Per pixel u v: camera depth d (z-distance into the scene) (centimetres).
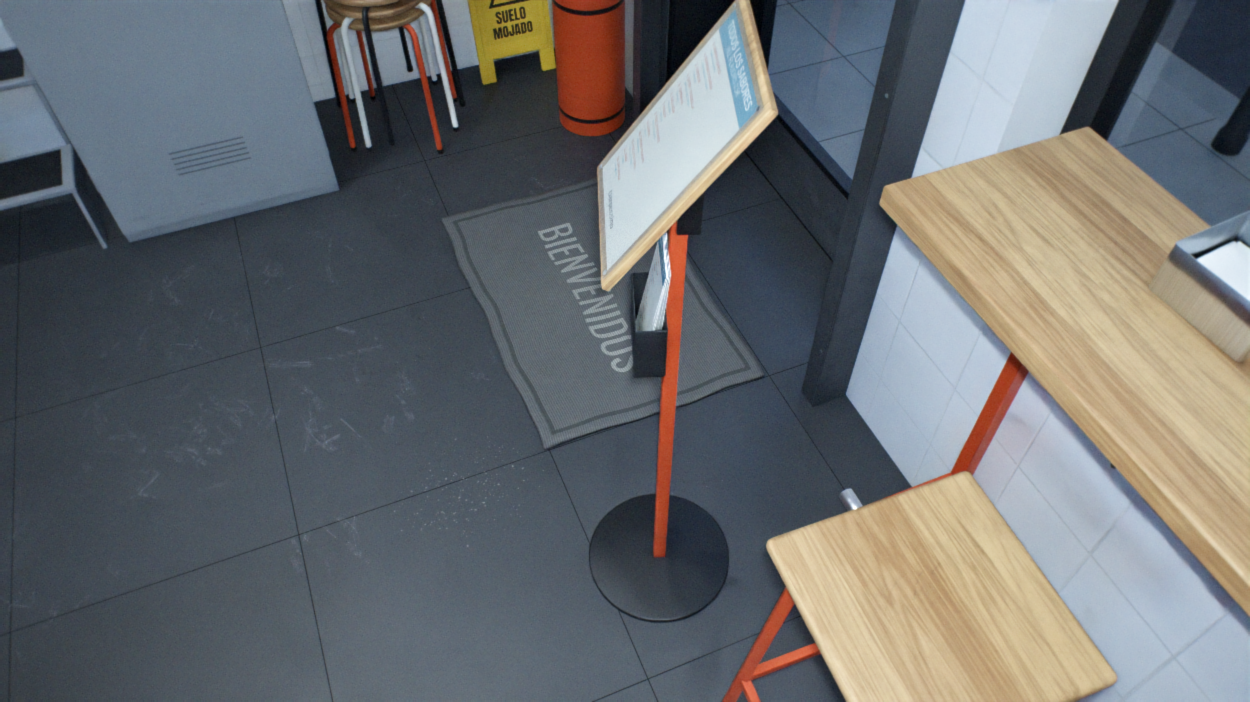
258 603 195.7
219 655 188.4
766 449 220.5
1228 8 370.5
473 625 192.3
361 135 301.3
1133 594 154.1
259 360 239.4
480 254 263.4
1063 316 108.1
